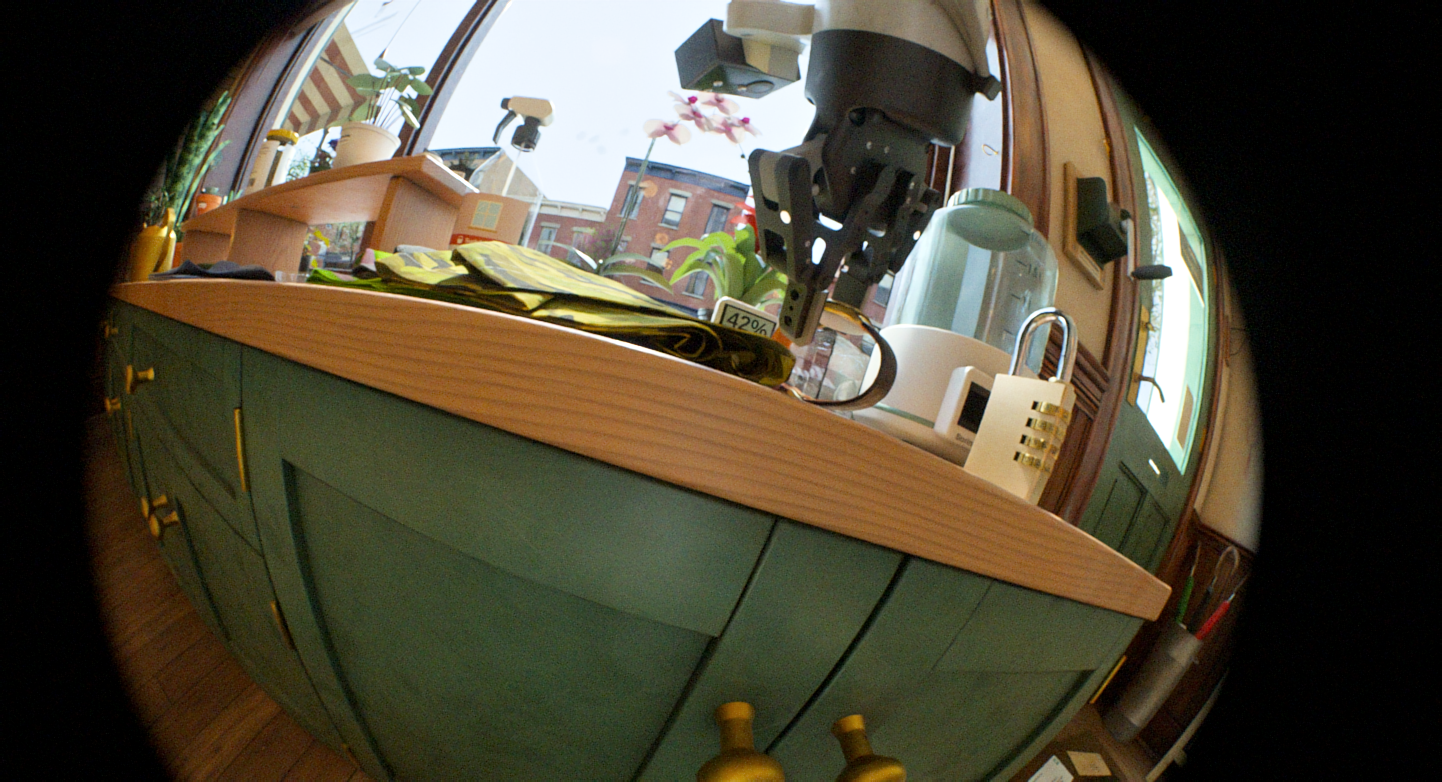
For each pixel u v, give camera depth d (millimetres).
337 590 136
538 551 106
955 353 193
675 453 83
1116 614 103
